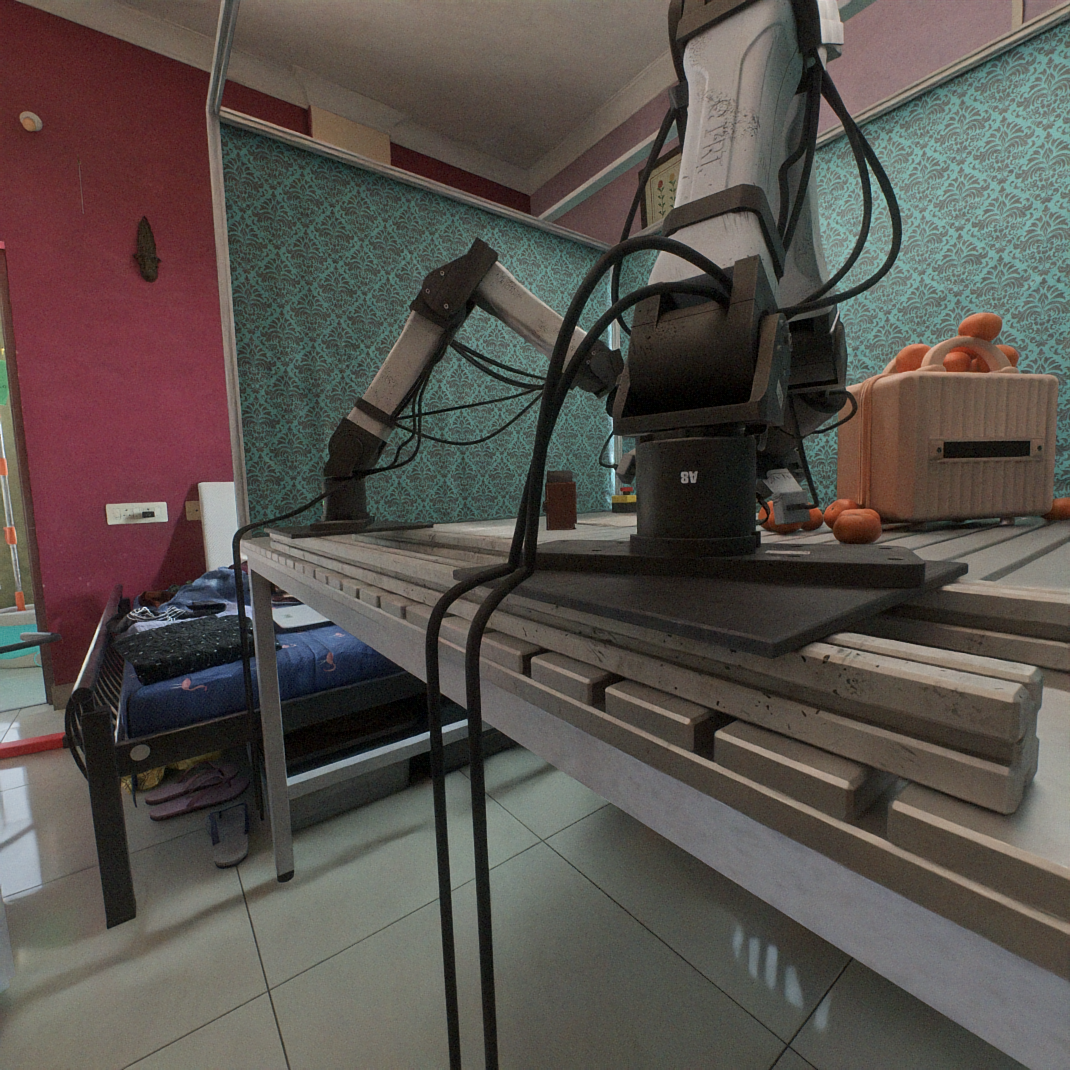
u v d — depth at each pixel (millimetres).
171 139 2248
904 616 255
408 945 955
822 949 914
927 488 744
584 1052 759
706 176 290
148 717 1049
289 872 1128
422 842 1241
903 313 1070
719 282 253
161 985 884
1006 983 120
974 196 960
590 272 192
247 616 1453
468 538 592
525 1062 749
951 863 119
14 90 1940
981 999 124
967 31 1617
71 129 2047
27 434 2020
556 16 2208
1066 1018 112
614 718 209
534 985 868
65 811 1403
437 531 698
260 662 1073
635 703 198
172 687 1079
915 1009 800
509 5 2148
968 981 126
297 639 1390
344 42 2297
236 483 1052
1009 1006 120
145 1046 782
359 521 711
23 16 1941
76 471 2116
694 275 276
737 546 249
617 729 207
